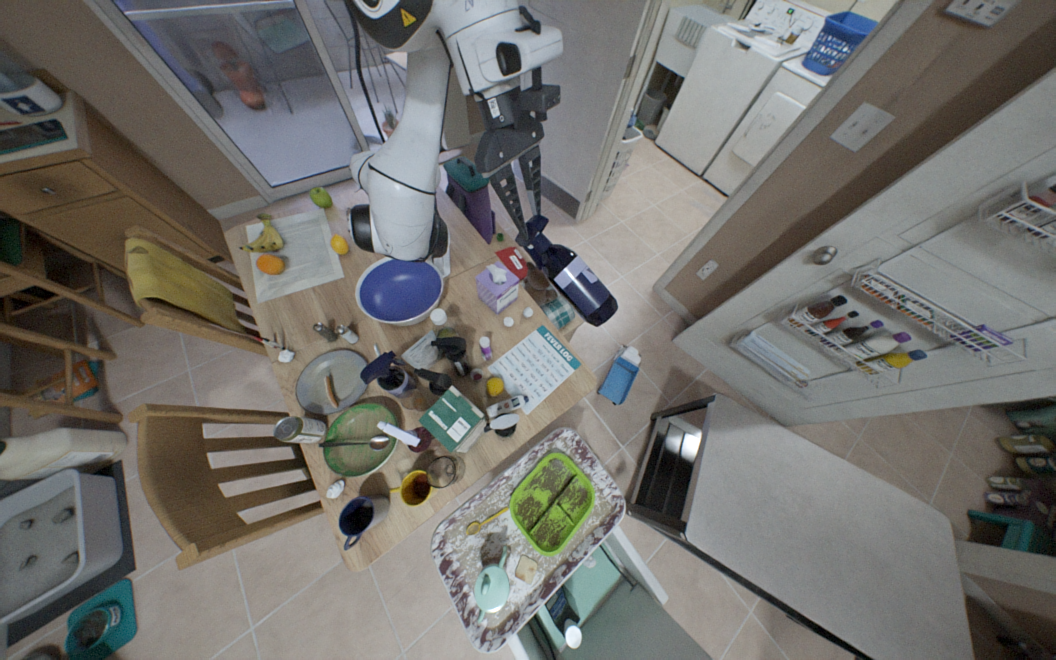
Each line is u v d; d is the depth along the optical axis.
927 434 1.775
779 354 1.332
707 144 2.587
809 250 1.042
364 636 1.113
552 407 0.857
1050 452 1.623
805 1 2.175
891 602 0.883
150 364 1.490
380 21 0.261
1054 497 1.540
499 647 0.571
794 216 1.208
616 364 1.689
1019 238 0.674
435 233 0.580
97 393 1.403
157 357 1.510
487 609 0.541
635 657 0.621
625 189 2.603
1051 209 0.671
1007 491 1.626
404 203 0.423
